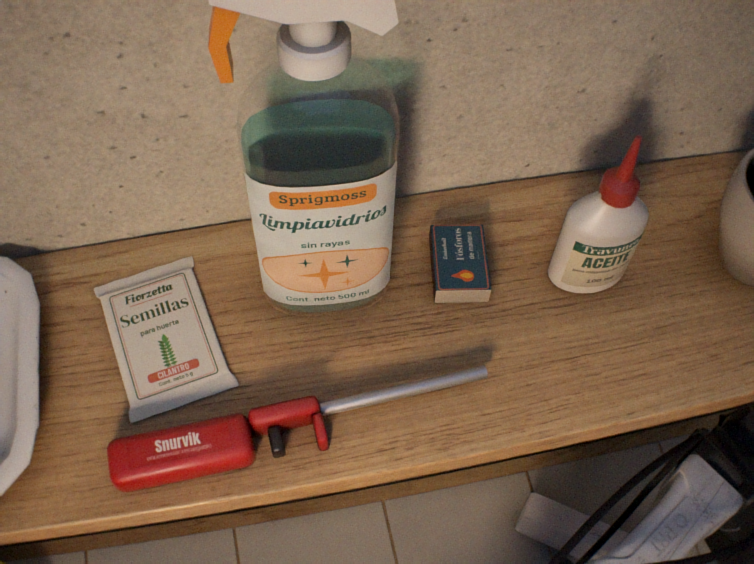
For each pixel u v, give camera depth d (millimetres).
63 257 551
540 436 489
